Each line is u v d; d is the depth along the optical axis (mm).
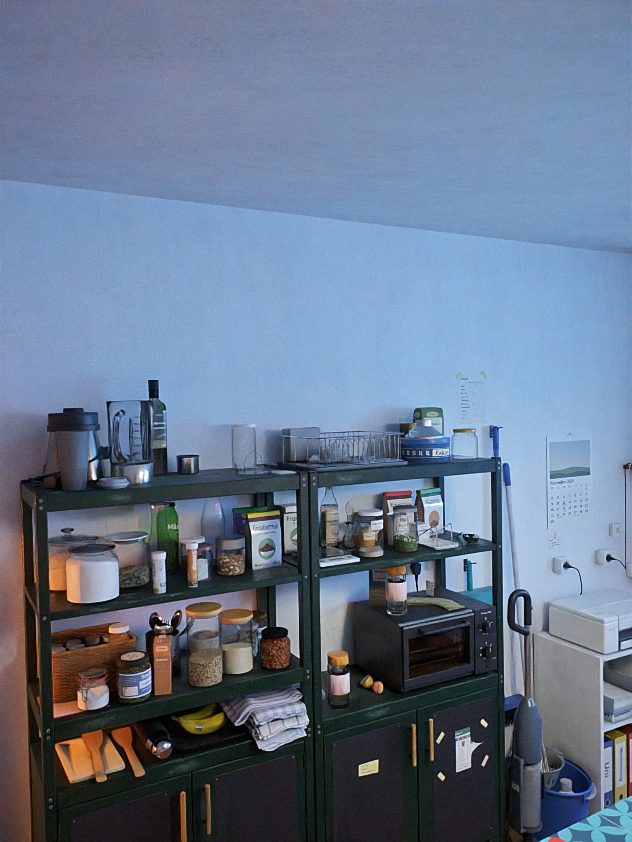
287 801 2188
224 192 2286
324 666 2669
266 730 2124
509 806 2617
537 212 2620
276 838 2172
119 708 1941
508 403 3091
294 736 2157
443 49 1368
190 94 1547
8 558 2135
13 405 2134
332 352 2662
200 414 2417
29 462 2159
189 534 2406
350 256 2693
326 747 2252
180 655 2334
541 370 3182
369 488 2752
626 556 3479
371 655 2572
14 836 2156
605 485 3398
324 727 2246
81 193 2218
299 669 2200
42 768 1859
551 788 2912
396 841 2389
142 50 1348
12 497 2137
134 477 2046
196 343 2406
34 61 1383
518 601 3024
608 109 1676
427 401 2879
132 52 1355
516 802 2631
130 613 2314
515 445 3115
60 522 2205
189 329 2394
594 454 3358
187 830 2035
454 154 1968
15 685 2150
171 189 2242
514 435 3111
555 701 3071
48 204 2172
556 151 1960
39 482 2130
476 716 2549
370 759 2333
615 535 3400
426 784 2447
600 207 2567
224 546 2174
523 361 3129
